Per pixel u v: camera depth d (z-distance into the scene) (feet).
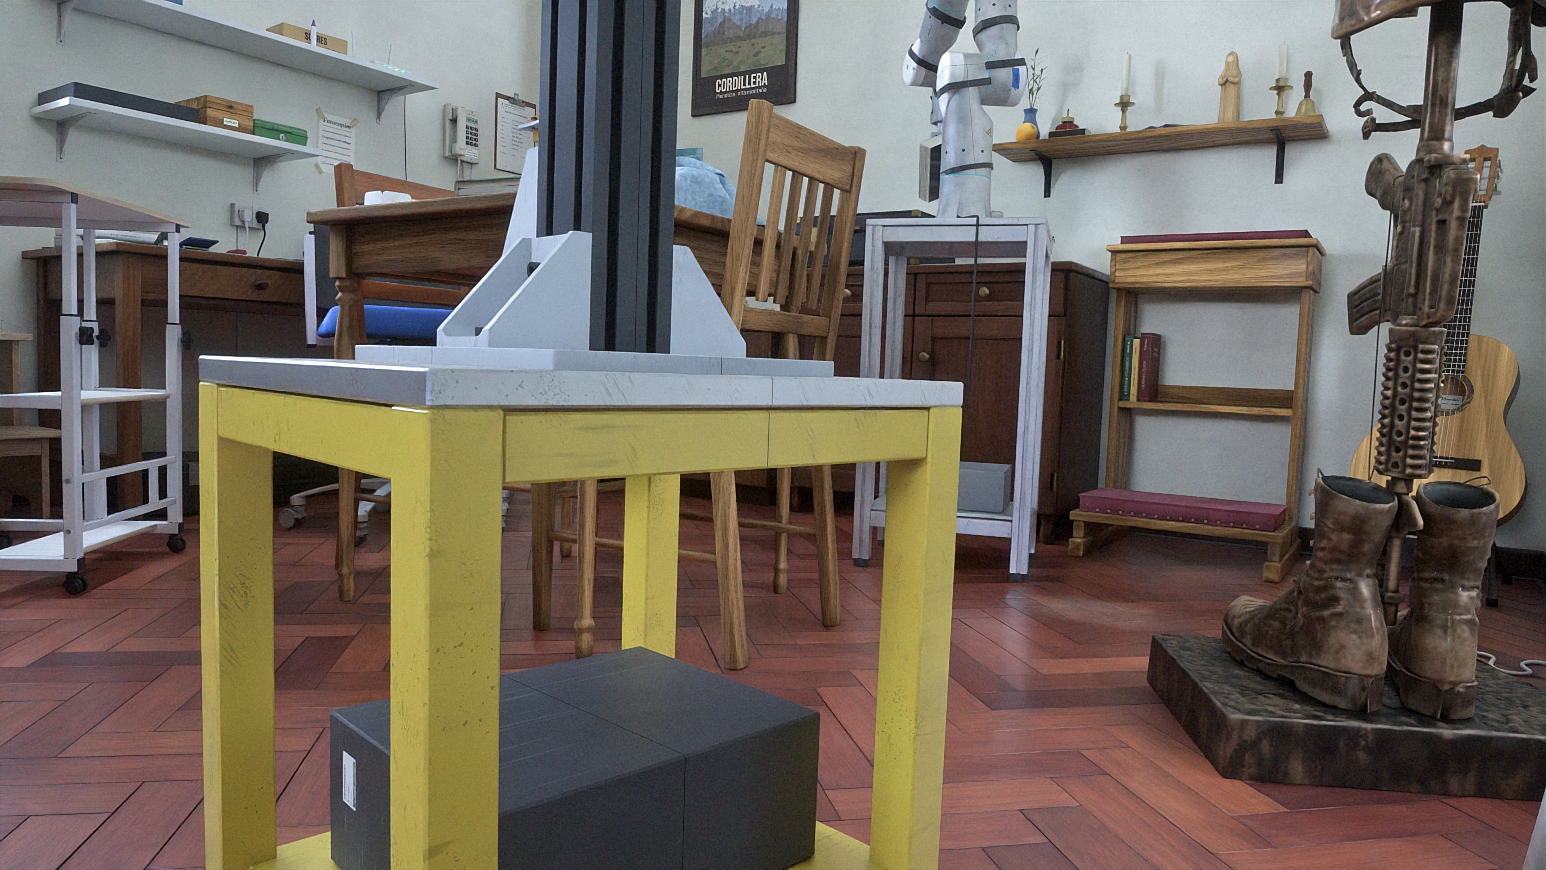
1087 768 3.992
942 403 2.057
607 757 1.871
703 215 5.574
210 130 9.773
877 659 5.419
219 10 10.598
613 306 1.938
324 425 1.541
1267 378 9.404
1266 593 7.476
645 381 1.515
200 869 2.947
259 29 10.165
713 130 12.869
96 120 9.357
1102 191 10.182
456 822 1.348
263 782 2.056
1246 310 9.480
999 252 8.416
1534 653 5.959
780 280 5.413
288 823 3.266
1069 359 9.187
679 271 2.019
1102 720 4.563
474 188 5.328
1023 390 7.485
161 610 5.844
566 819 1.713
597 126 1.855
